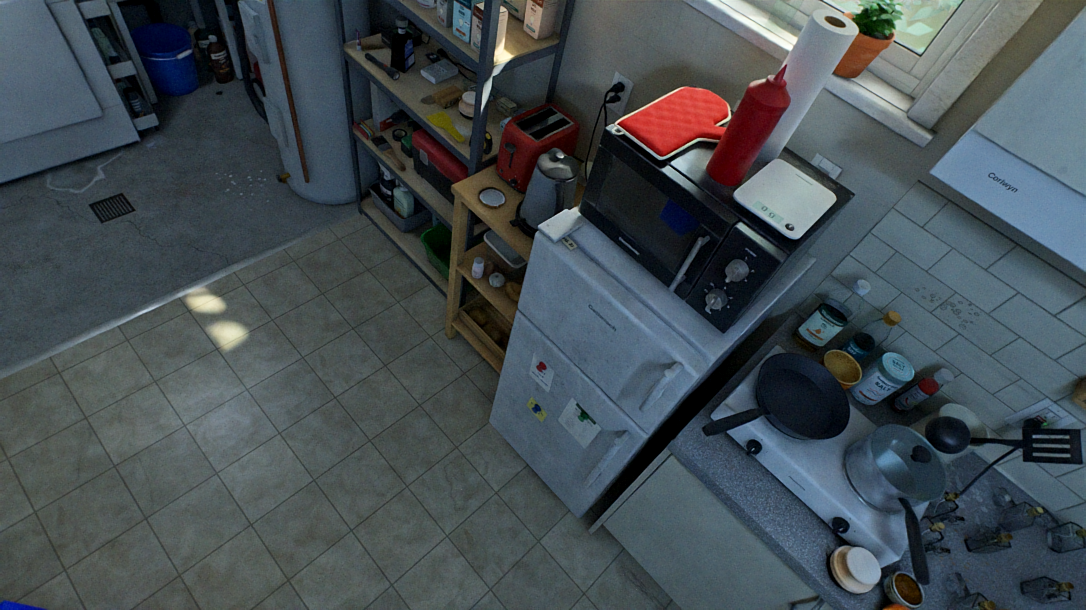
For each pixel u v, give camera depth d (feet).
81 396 6.509
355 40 6.804
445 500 6.568
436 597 5.964
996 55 3.356
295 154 8.187
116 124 8.454
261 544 5.957
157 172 8.667
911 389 4.577
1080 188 2.574
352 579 5.920
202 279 7.697
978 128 2.734
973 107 3.559
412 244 8.495
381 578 5.975
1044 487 4.415
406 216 8.399
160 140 9.067
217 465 6.338
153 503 5.998
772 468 4.142
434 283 8.211
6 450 6.039
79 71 7.590
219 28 11.093
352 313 7.824
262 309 7.604
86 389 6.565
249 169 9.050
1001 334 4.084
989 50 3.335
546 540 6.511
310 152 8.081
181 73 9.458
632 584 6.399
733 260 3.543
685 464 4.242
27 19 6.855
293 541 6.028
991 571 4.066
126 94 8.517
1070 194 2.661
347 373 7.282
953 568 4.026
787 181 3.692
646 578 6.465
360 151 8.414
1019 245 3.737
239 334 7.327
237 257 8.021
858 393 4.719
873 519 3.867
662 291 4.155
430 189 7.213
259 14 6.585
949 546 4.122
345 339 7.566
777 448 4.061
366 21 7.193
